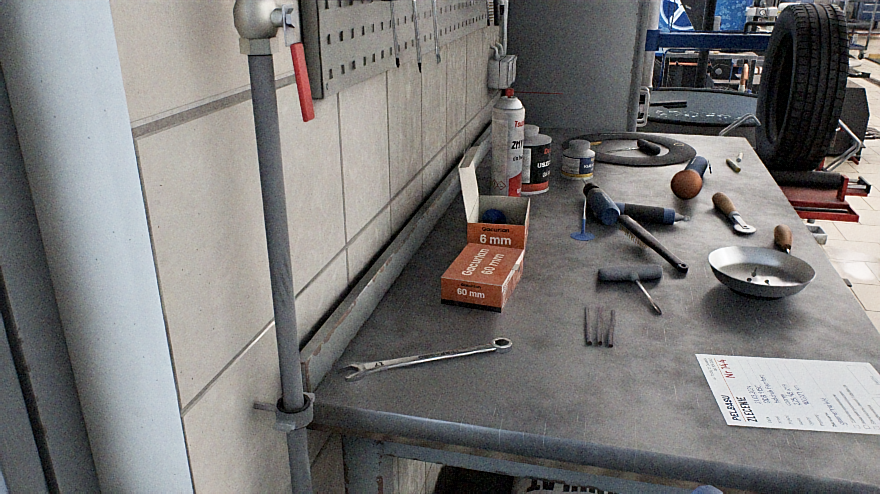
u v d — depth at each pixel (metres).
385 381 0.831
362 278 0.983
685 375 0.841
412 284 1.082
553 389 0.814
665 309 1.002
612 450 0.719
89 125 0.513
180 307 0.587
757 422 0.754
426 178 1.357
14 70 0.511
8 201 0.528
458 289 1.001
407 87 1.175
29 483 0.581
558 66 2.088
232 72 0.638
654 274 1.087
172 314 0.577
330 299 0.921
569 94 2.111
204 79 0.595
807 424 0.751
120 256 0.552
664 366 0.860
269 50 0.577
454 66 1.507
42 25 0.492
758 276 1.071
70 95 0.508
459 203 1.447
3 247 0.527
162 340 0.573
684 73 6.200
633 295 1.044
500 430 0.745
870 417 0.762
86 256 0.560
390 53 1.071
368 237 1.048
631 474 0.725
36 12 0.489
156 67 0.531
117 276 0.560
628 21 1.996
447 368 0.857
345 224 0.952
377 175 1.063
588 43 2.044
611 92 2.079
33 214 0.552
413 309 1.003
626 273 1.080
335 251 0.922
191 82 0.577
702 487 0.513
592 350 0.896
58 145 0.527
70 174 0.534
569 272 1.122
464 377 0.838
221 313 0.653
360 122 0.971
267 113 0.598
